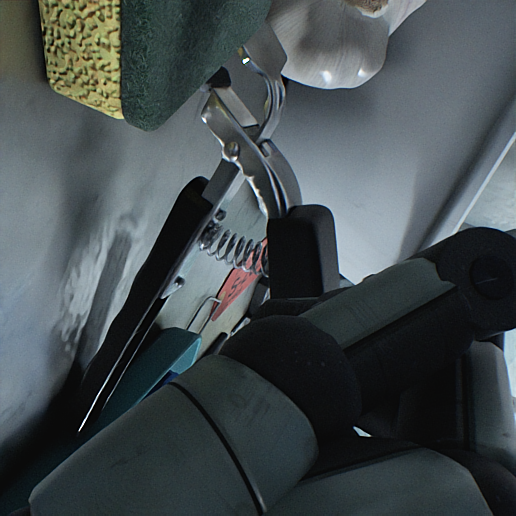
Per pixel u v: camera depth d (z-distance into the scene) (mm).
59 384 275
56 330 244
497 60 259
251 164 204
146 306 243
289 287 205
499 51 258
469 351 109
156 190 257
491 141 256
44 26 146
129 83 142
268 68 199
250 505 77
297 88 317
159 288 237
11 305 205
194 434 81
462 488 78
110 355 261
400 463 82
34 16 146
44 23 146
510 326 94
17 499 267
